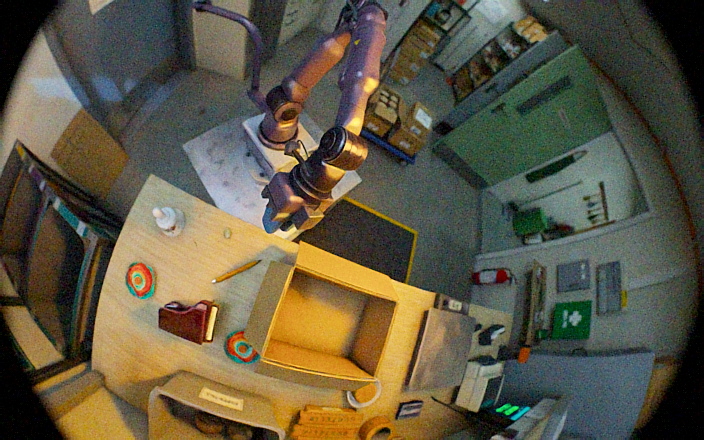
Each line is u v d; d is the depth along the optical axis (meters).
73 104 0.329
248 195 0.680
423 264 1.842
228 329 0.409
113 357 0.219
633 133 0.586
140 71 0.835
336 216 1.603
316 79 0.395
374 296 0.477
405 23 1.936
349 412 0.428
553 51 0.947
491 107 1.537
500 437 0.251
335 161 0.241
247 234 0.496
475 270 2.122
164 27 0.763
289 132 0.539
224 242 0.465
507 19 1.986
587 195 1.775
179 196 0.437
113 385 0.180
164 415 0.200
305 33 2.129
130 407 0.181
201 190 1.222
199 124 1.309
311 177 0.259
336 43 0.320
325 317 0.516
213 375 0.350
